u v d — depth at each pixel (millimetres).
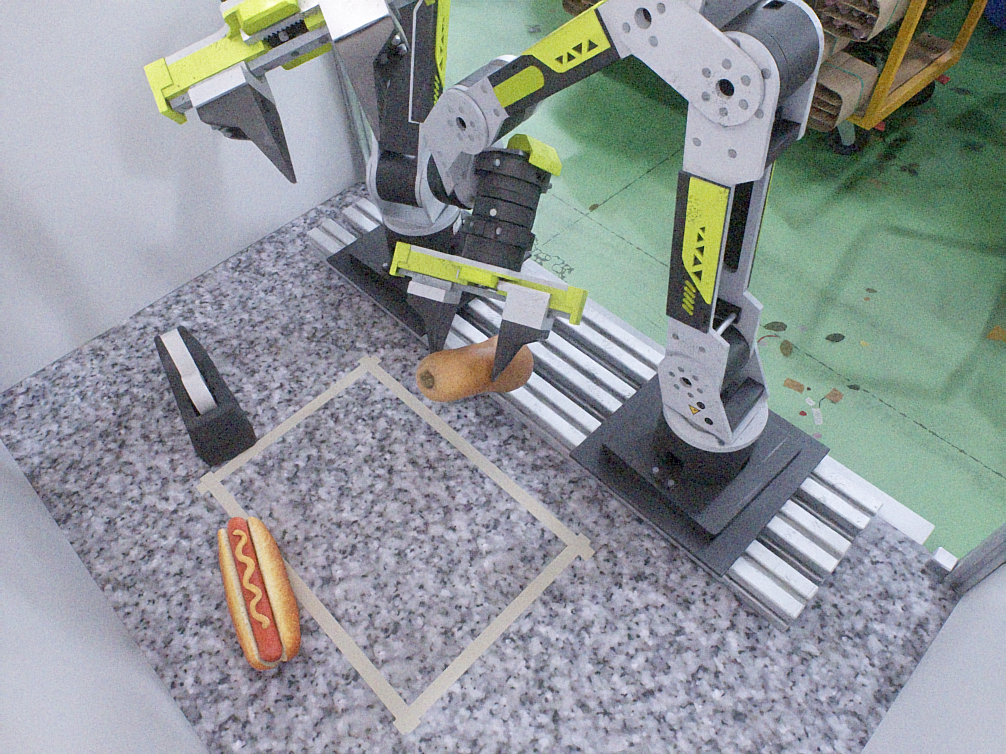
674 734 611
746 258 552
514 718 623
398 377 852
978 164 2274
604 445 716
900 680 629
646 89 2597
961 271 2000
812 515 715
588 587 690
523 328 633
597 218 2189
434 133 620
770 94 397
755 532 668
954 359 1818
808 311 1933
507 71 516
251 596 649
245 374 863
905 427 1704
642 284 2016
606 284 2021
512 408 801
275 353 881
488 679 643
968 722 416
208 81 436
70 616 543
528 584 694
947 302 1933
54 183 769
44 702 380
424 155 751
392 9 435
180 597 700
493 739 614
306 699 639
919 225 2117
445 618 677
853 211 2164
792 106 449
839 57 2053
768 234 2118
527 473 767
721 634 659
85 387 861
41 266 809
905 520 722
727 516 662
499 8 2998
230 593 657
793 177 2270
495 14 2969
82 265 843
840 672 635
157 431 818
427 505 749
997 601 546
